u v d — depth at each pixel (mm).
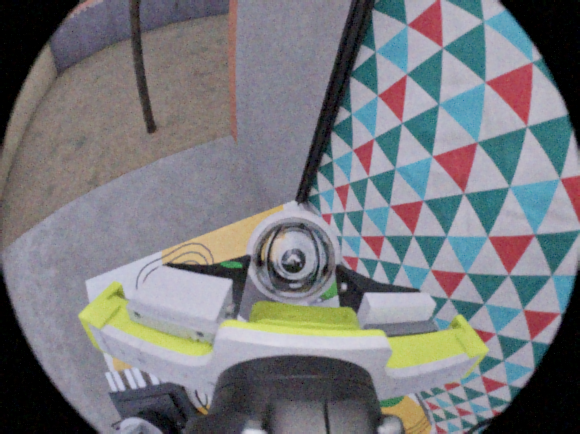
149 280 84
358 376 51
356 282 118
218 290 89
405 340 81
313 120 701
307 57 584
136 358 61
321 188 491
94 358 793
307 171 454
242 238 504
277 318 63
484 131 150
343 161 390
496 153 147
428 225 261
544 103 77
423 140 219
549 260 103
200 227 1363
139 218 1322
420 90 196
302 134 797
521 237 135
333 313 68
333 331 62
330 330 62
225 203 1470
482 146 159
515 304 147
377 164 305
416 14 150
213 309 78
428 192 243
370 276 423
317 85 606
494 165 153
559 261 90
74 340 798
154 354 59
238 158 1670
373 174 320
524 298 135
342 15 394
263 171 1358
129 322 69
